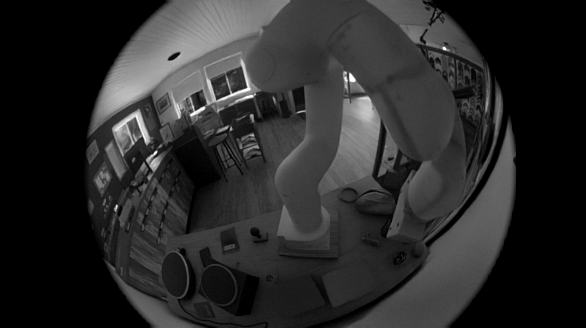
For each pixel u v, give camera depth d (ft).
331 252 1.207
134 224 1.467
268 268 1.192
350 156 6.734
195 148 5.531
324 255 1.196
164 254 2.329
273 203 5.381
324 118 0.864
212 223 4.922
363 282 0.747
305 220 1.005
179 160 5.453
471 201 0.692
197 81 9.273
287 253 1.266
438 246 0.908
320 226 1.182
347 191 1.791
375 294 0.781
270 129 10.563
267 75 0.374
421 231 0.498
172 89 8.230
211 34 4.226
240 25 4.777
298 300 0.727
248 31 6.480
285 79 0.385
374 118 9.776
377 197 1.334
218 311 0.708
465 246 0.269
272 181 6.294
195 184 6.624
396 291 0.712
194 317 0.494
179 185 4.943
